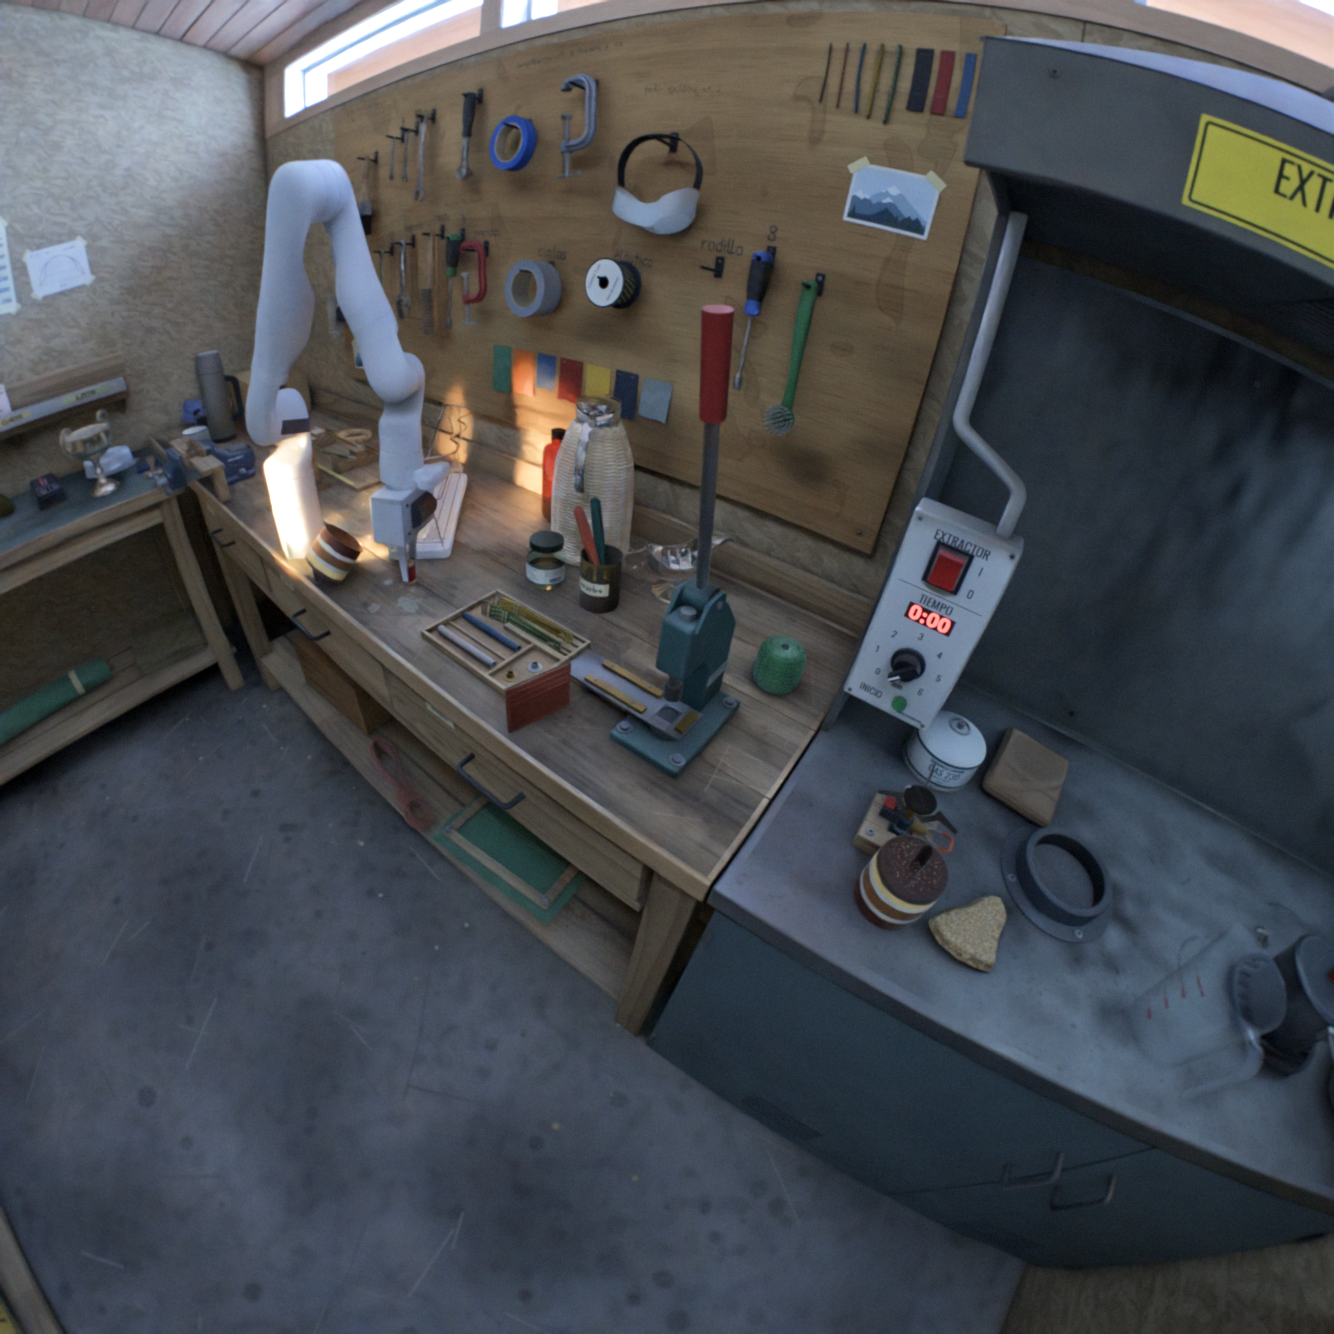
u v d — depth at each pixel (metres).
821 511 0.942
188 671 1.701
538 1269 0.715
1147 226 0.311
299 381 1.756
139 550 1.767
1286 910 0.512
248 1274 0.579
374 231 1.286
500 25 0.811
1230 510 0.540
